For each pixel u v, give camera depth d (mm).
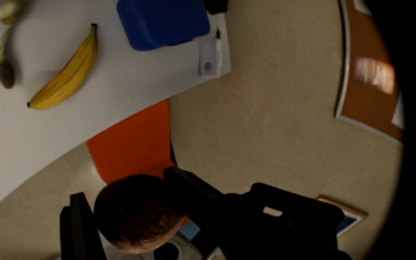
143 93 287
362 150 182
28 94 129
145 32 178
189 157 1207
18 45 87
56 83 142
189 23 222
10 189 115
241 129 674
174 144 1288
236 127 693
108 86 229
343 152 270
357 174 207
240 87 564
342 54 161
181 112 978
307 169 445
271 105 490
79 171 848
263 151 623
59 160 723
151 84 294
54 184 710
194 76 383
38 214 602
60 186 747
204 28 254
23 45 94
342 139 266
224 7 298
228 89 618
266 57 405
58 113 177
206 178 1172
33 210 571
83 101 204
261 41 383
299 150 457
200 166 1147
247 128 642
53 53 139
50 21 111
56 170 714
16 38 79
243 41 436
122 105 261
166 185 62
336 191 315
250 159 714
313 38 225
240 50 469
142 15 160
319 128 347
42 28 106
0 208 332
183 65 342
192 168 1267
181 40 246
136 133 622
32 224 548
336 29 133
